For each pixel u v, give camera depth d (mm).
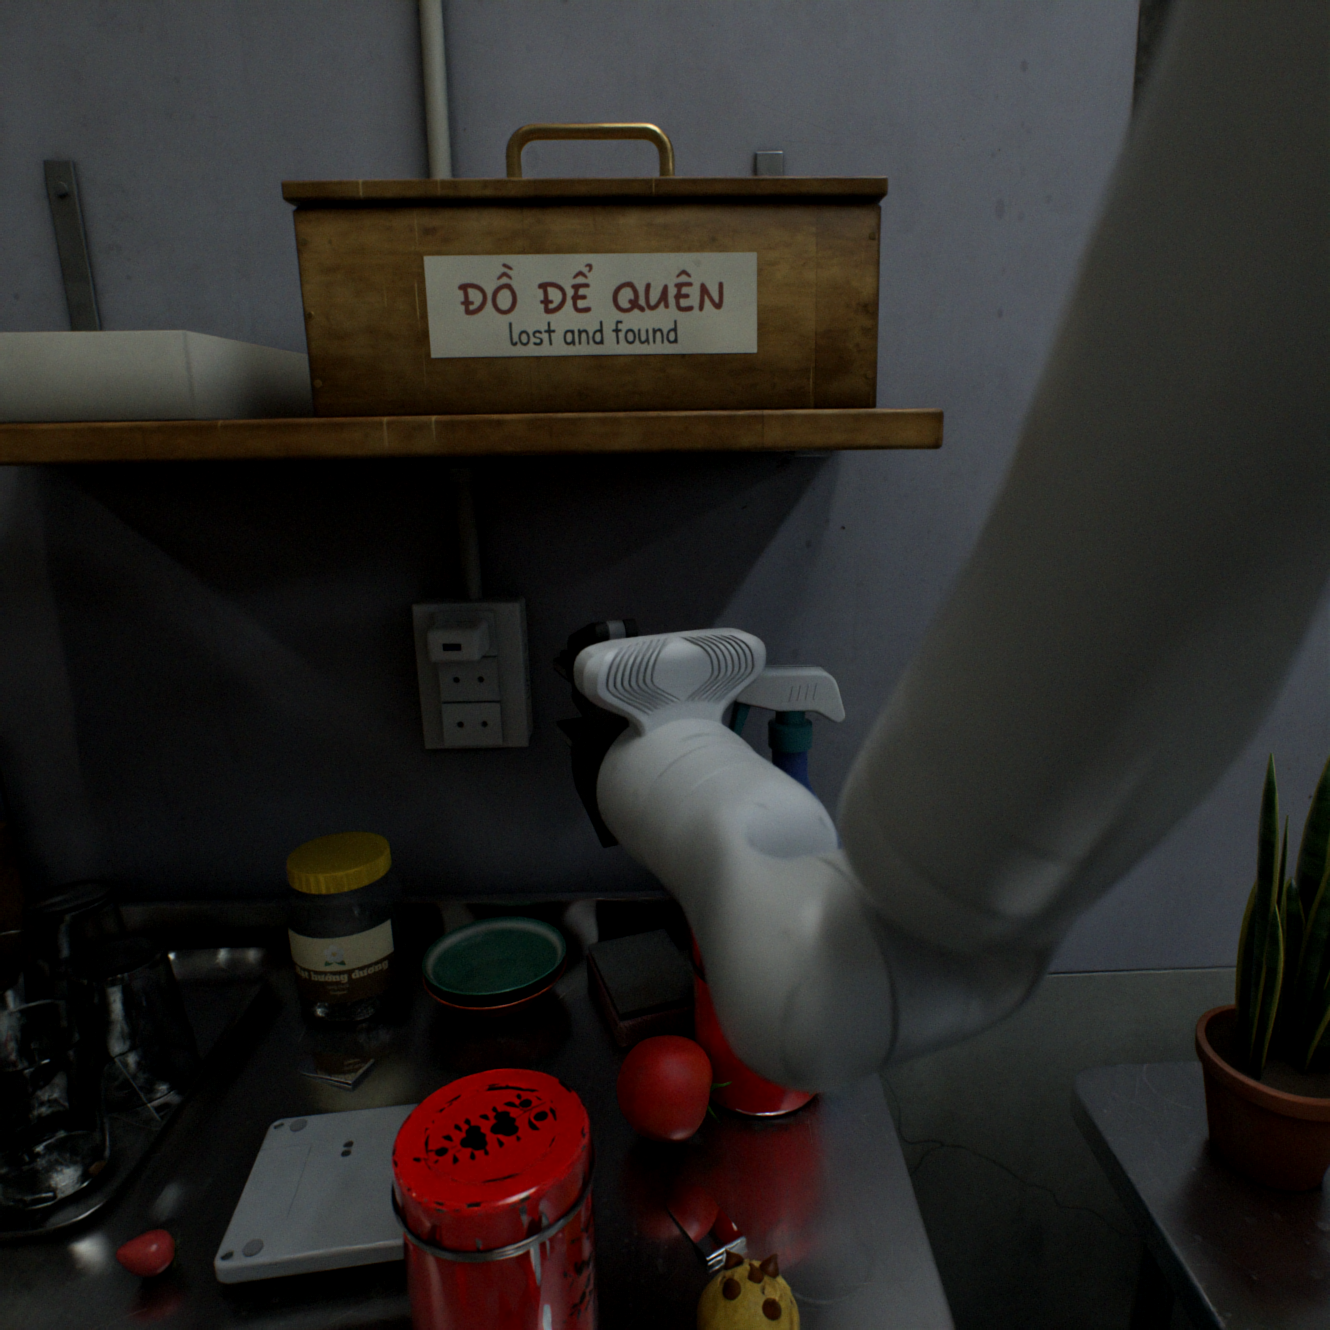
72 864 797
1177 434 130
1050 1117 889
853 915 270
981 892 208
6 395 444
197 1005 717
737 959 272
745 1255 498
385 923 696
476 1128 430
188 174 669
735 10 653
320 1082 635
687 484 733
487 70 658
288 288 689
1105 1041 870
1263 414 119
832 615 762
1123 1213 920
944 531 748
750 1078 585
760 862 292
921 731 203
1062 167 684
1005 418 727
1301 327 111
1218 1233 575
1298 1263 554
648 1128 547
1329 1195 602
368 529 735
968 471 737
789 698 666
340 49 652
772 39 658
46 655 752
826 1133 584
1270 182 110
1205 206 118
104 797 783
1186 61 120
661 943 748
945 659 195
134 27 645
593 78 661
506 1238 390
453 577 746
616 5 650
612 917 788
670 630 761
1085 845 189
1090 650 159
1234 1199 600
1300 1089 592
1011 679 175
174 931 780
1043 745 176
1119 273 134
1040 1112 887
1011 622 171
